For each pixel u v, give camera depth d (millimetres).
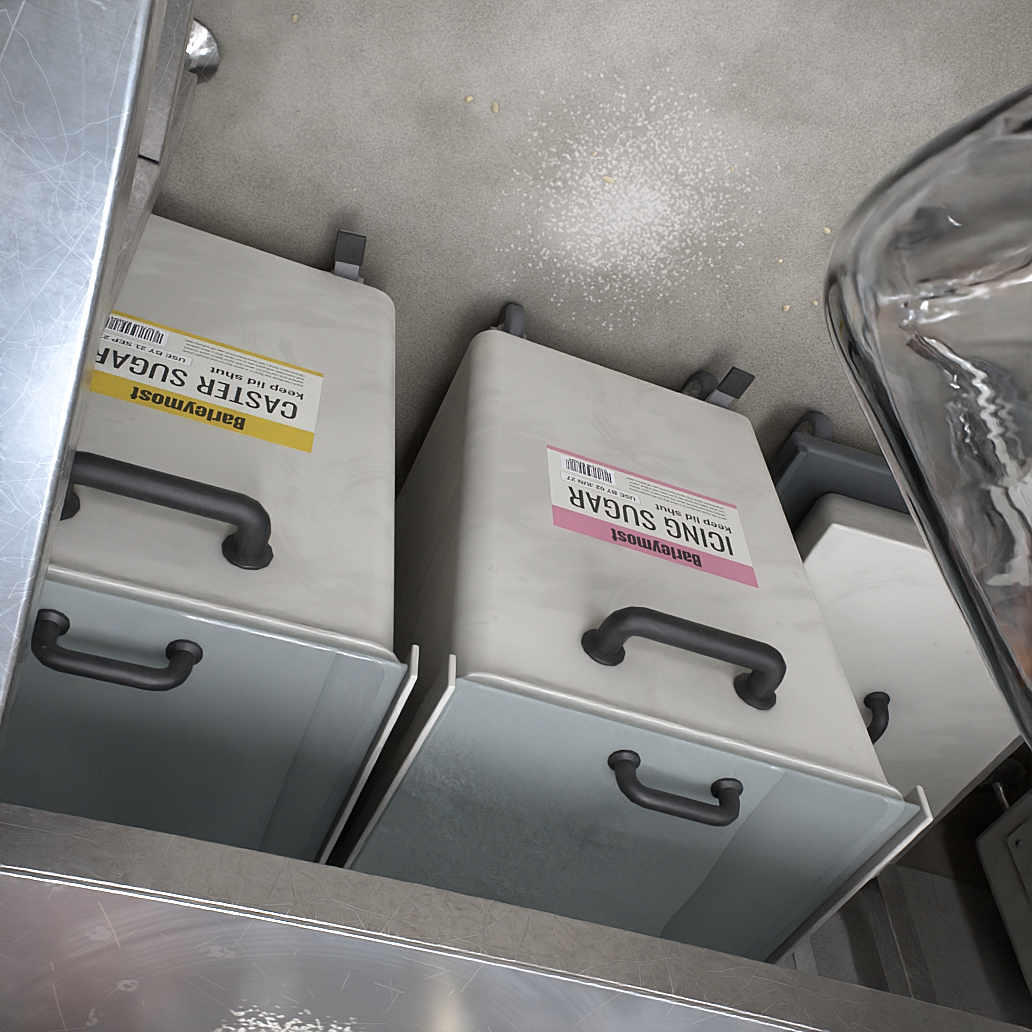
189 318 1186
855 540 1385
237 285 1260
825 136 1361
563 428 1289
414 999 820
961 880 2060
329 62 1305
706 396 1499
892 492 1518
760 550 1261
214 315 1205
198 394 1101
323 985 807
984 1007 1890
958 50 1308
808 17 1283
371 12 1275
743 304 1490
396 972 799
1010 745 1687
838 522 1409
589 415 1330
